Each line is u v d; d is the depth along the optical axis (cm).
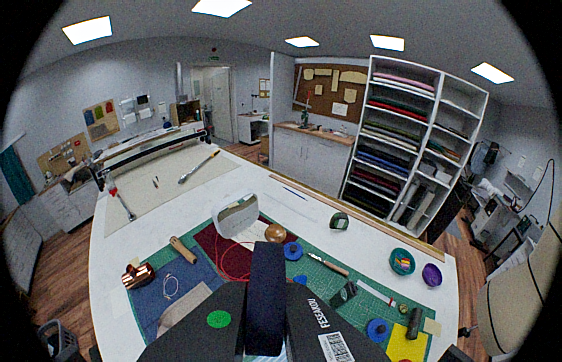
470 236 137.8
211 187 75.7
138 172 86.7
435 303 26.5
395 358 17.6
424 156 138.5
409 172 136.4
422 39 105.6
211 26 161.9
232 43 252.8
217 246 47.3
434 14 48.0
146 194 66.8
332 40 229.4
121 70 122.7
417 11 59.0
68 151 92.2
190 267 39.3
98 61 81.5
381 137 139.0
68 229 92.2
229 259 43.8
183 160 102.5
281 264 8.1
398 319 26.3
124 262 34.3
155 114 211.1
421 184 132.3
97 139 134.0
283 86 202.1
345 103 179.8
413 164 128.1
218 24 159.8
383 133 136.0
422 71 87.3
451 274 32.7
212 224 55.0
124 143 169.8
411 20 79.2
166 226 51.7
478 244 114.6
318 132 183.2
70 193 94.5
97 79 95.7
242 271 40.9
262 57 331.7
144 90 173.7
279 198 71.0
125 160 75.5
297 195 72.9
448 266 35.9
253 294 6.5
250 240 50.6
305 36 228.8
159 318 24.3
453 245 132.6
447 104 79.8
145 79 165.3
